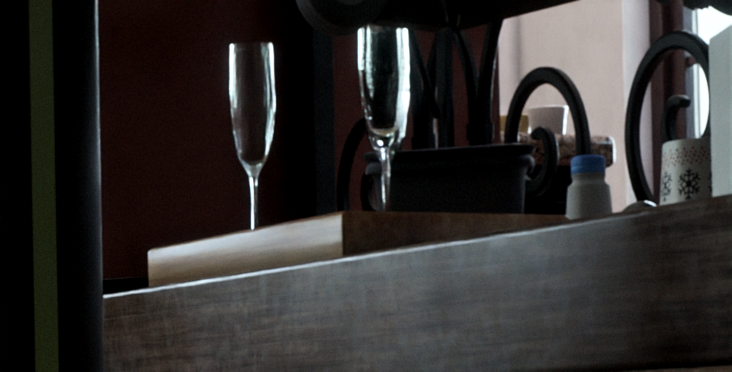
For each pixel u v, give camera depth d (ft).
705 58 8.433
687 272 5.399
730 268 5.256
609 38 22.111
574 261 5.810
